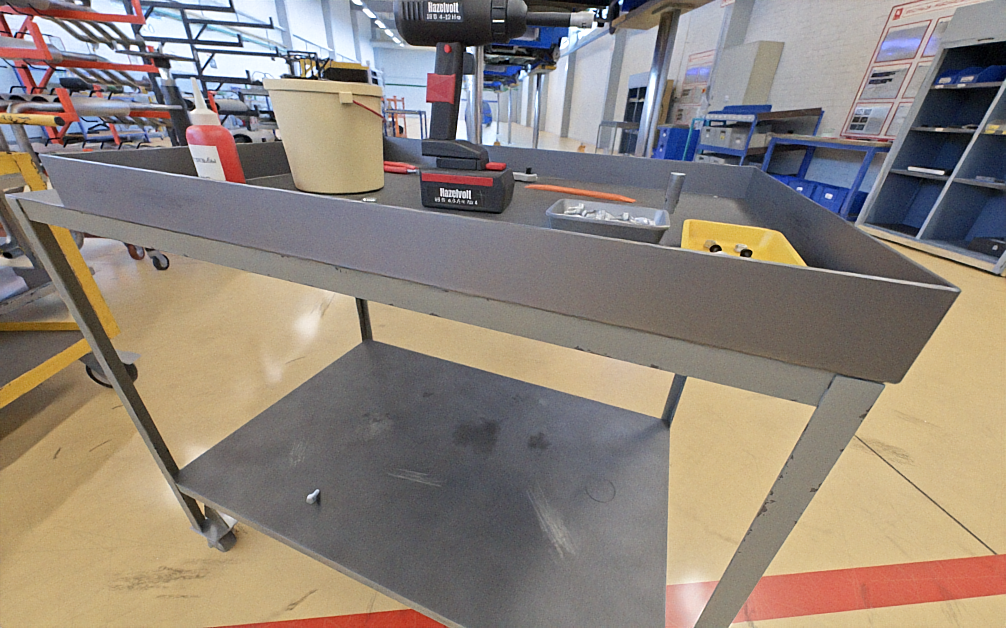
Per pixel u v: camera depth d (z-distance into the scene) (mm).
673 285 238
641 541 698
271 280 2267
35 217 502
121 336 1676
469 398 1020
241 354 1602
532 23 438
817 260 353
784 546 983
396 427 916
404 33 450
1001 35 2911
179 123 2122
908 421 1432
